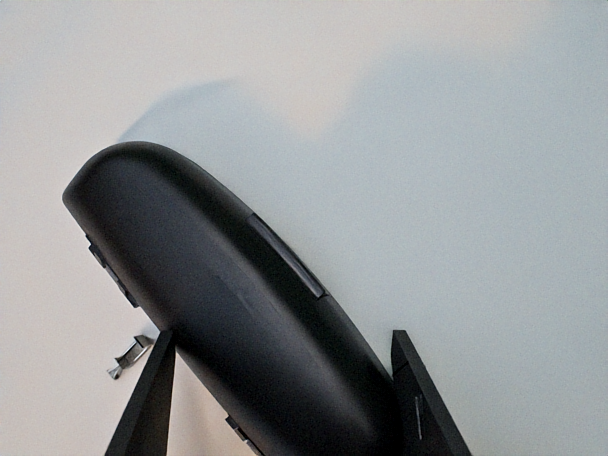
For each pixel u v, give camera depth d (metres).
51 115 0.208
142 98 0.204
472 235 0.179
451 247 0.180
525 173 0.181
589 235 0.174
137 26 0.210
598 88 0.182
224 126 0.197
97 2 0.214
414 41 0.194
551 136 0.181
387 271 0.181
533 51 0.187
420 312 0.177
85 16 0.214
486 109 0.186
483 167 0.183
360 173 0.188
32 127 0.208
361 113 0.192
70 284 0.195
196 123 0.199
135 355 0.186
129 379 0.186
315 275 0.184
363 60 0.195
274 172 0.192
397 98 0.191
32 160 0.206
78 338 0.191
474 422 0.169
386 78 0.193
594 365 0.167
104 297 0.192
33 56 0.214
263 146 0.194
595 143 0.179
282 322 0.147
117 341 0.189
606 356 0.167
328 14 0.200
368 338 0.178
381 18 0.197
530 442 0.166
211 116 0.199
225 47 0.203
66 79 0.210
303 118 0.194
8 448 0.187
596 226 0.174
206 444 0.179
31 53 0.215
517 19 0.190
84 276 0.195
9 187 0.205
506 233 0.178
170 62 0.205
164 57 0.206
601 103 0.181
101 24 0.212
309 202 0.188
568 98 0.183
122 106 0.204
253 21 0.203
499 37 0.190
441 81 0.190
